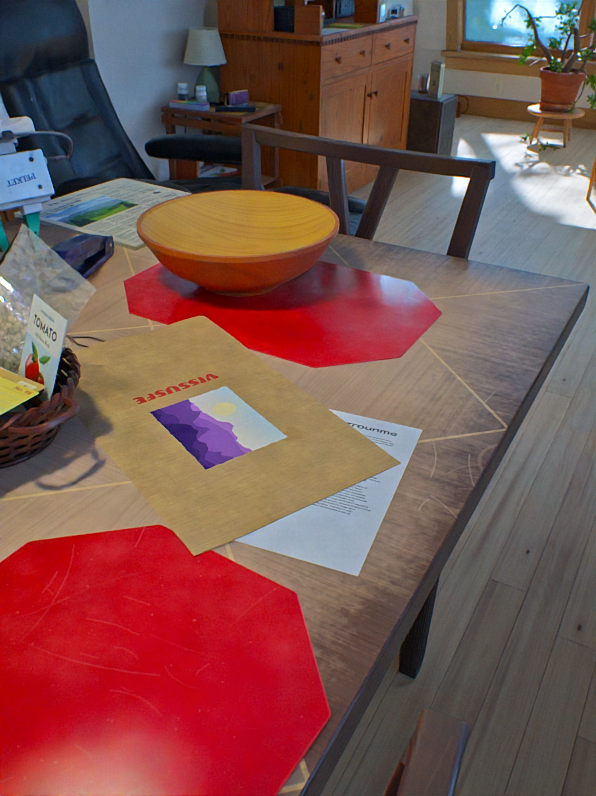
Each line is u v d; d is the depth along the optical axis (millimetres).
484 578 1659
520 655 1485
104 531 678
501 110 5677
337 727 518
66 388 752
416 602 633
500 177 4352
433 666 1460
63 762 491
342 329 1024
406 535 682
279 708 526
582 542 1761
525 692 1413
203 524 688
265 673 551
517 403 875
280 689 540
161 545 663
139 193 1509
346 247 1294
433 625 1546
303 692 538
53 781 480
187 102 3305
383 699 1396
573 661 1474
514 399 882
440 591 1625
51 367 743
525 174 4412
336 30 3405
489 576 1665
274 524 692
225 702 530
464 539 1765
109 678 546
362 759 1295
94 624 587
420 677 1438
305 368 938
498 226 3632
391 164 1338
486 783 1261
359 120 3806
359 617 600
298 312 1068
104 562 645
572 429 2160
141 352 964
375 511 709
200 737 507
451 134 4540
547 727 1351
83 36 2564
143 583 625
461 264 1235
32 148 2350
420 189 4131
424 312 1073
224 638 578
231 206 1235
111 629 584
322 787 517
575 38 4737
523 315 1075
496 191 4117
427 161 1296
